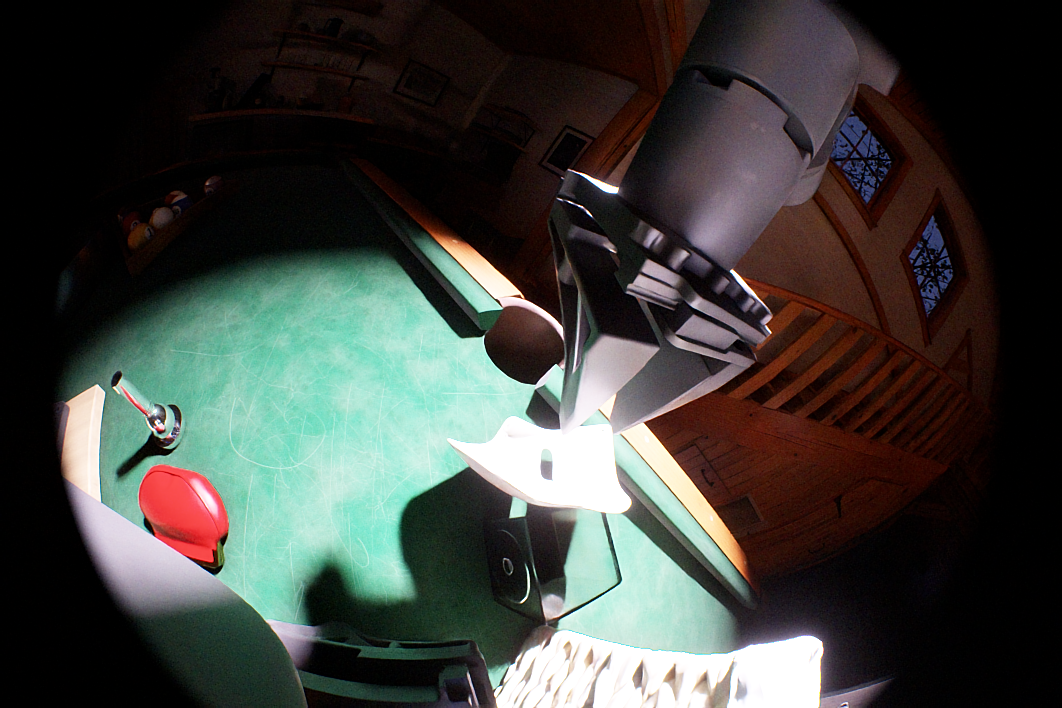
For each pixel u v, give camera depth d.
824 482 0.628
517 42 0.938
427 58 0.890
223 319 0.103
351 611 0.070
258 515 0.069
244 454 0.082
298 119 0.532
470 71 1.293
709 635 0.151
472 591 0.127
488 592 0.131
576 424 0.102
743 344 0.068
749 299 0.051
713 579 0.247
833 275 0.762
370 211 0.367
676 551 0.256
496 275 0.365
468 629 0.102
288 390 0.134
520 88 1.454
